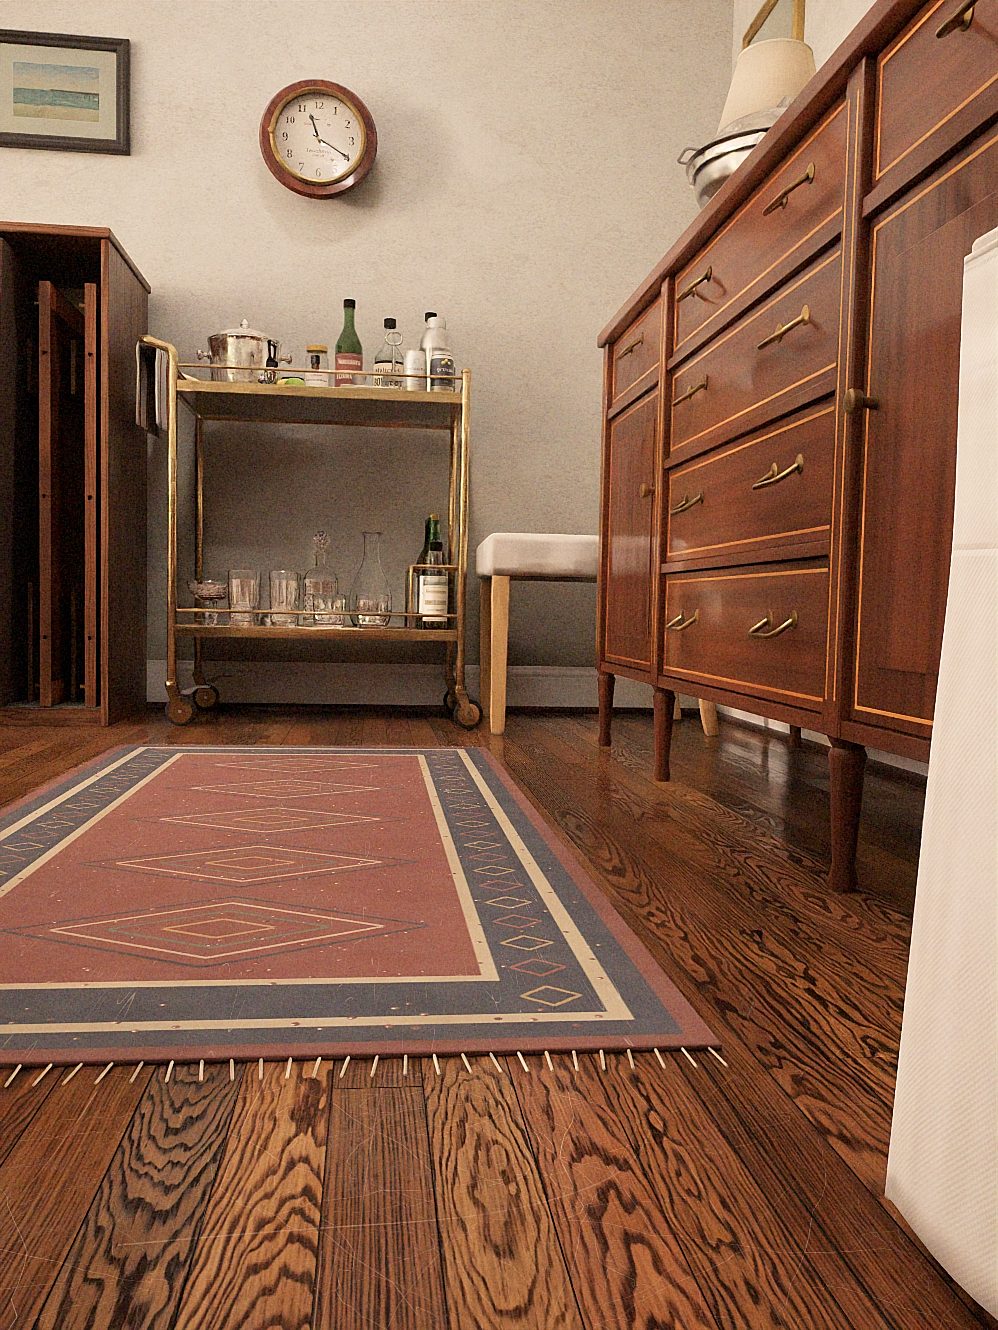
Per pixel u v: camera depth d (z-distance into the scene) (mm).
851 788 1194
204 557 3104
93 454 2593
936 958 495
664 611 1940
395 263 3116
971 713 478
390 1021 792
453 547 3117
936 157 999
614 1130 644
